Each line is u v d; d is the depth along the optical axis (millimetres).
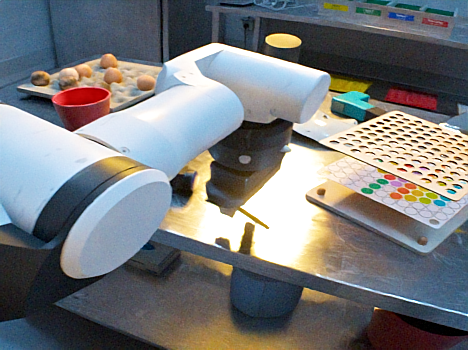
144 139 277
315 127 848
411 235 609
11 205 189
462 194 519
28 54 2916
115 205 188
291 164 786
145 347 1263
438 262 572
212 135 332
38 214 185
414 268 561
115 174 194
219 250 593
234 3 2431
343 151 601
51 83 1046
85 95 863
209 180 551
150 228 239
